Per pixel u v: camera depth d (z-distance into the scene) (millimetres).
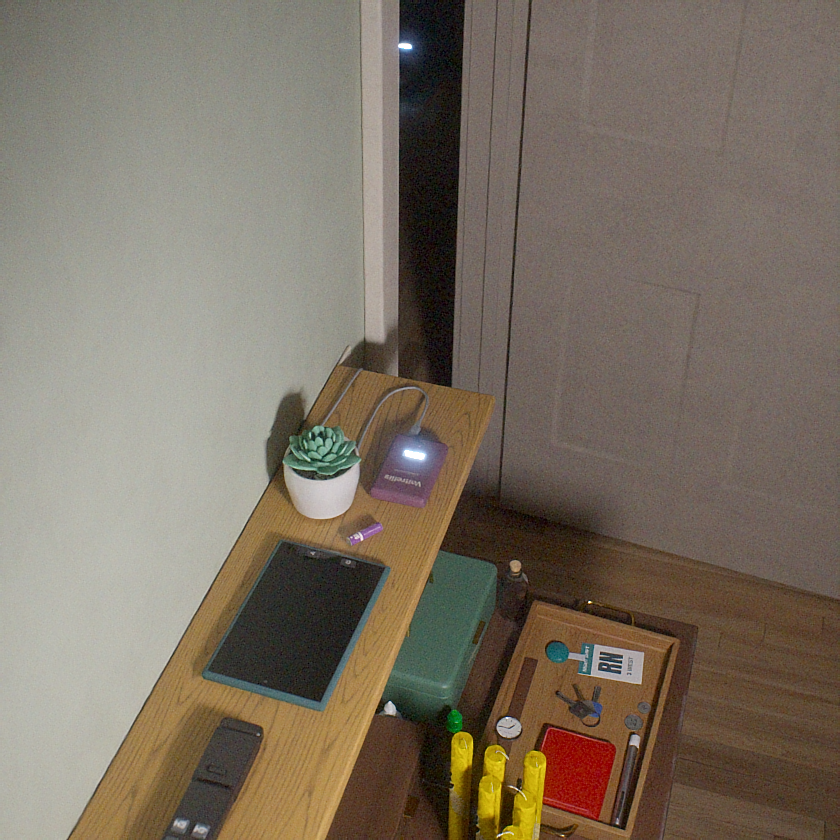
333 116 1589
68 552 1131
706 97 2595
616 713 1871
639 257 2839
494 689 1905
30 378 1017
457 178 4645
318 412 1701
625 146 2709
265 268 1459
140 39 1089
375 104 1676
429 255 4269
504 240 2980
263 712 1344
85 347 1092
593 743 1811
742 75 2546
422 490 1571
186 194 1227
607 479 3204
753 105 2571
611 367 3022
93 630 1206
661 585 3197
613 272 2881
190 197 1237
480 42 2731
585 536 3317
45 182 987
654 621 2009
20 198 958
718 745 2851
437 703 1824
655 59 2588
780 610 3146
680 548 3245
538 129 2754
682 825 2703
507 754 1812
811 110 2542
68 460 1100
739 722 2898
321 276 1654
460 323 3141
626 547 3291
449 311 4035
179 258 1238
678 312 2884
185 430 1325
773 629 3101
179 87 1174
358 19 1616
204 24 1201
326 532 1537
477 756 1784
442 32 5330
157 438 1263
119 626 1259
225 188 1313
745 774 2799
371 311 1860
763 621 3118
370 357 1907
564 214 2844
